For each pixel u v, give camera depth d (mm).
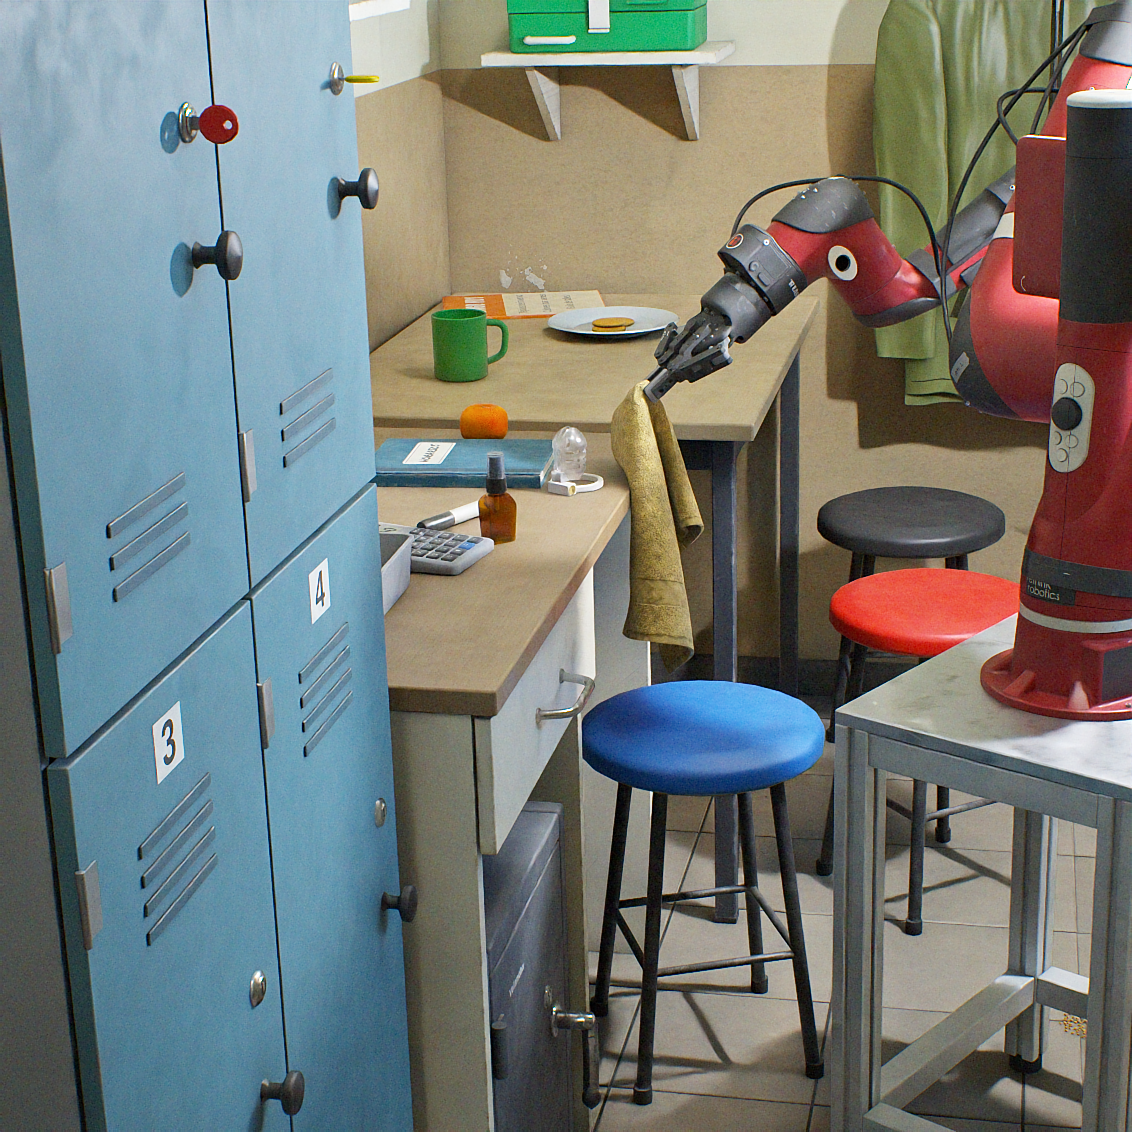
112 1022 1305
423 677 1929
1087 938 2973
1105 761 2051
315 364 1635
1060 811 2053
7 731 1229
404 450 2635
